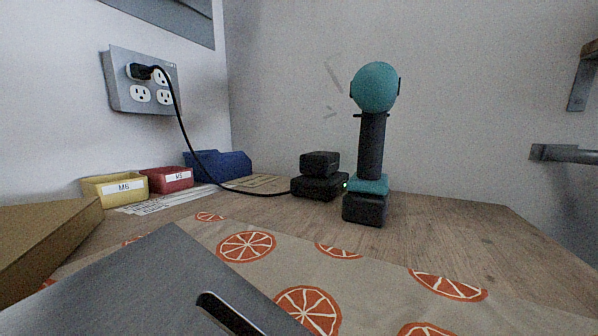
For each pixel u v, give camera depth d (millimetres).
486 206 362
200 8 519
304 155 392
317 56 495
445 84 394
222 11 594
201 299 94
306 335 106
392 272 187
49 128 327
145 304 76
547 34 324
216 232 256
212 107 599
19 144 303
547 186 357
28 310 58
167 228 106
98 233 252
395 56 422
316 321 138
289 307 149
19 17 291
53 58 323
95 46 365
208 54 568
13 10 286
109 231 257
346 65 469
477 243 240
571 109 325
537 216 371
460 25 368
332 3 457
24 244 163
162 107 433
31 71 306
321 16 473
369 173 272
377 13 422
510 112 360
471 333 131
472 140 392
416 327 135
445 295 162
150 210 322
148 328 71
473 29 361
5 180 295
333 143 519
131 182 347
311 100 524
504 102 361
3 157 292
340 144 511
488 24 352
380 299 157
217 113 617
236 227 270
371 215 272
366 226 280
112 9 380
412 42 405
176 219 294
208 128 594
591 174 331
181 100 514
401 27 408
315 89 513
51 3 316
